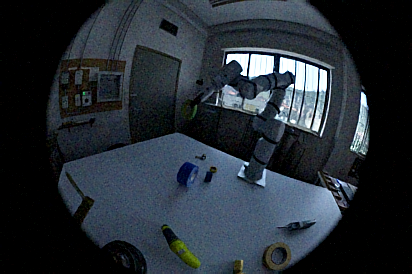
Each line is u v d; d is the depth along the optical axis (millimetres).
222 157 810
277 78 433
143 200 306
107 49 600
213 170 606
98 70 631
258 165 534
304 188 409
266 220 267
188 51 1883
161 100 1822
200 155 792
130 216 206
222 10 1138
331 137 906
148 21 830
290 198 363
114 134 1153
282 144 1561
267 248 127
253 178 547
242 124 2114
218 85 483
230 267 86
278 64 1401
